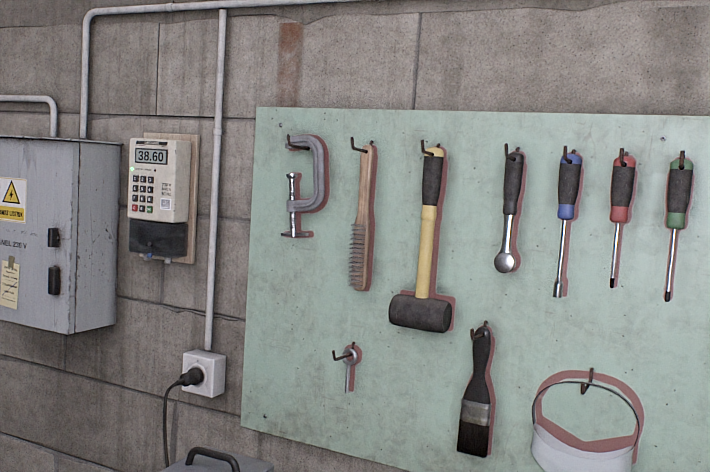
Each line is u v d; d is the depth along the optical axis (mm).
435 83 1235
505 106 1182
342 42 1312
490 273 1172
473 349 1170
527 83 1163
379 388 1277
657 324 1061
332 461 1374
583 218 1100
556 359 1131
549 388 1139
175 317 1531
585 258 1102
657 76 1075
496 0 1177
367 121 1257
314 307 1329
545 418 1144
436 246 1212
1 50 1733
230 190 1445
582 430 1119
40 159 1493
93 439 1665
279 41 1373
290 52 1364
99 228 1535
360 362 1291
